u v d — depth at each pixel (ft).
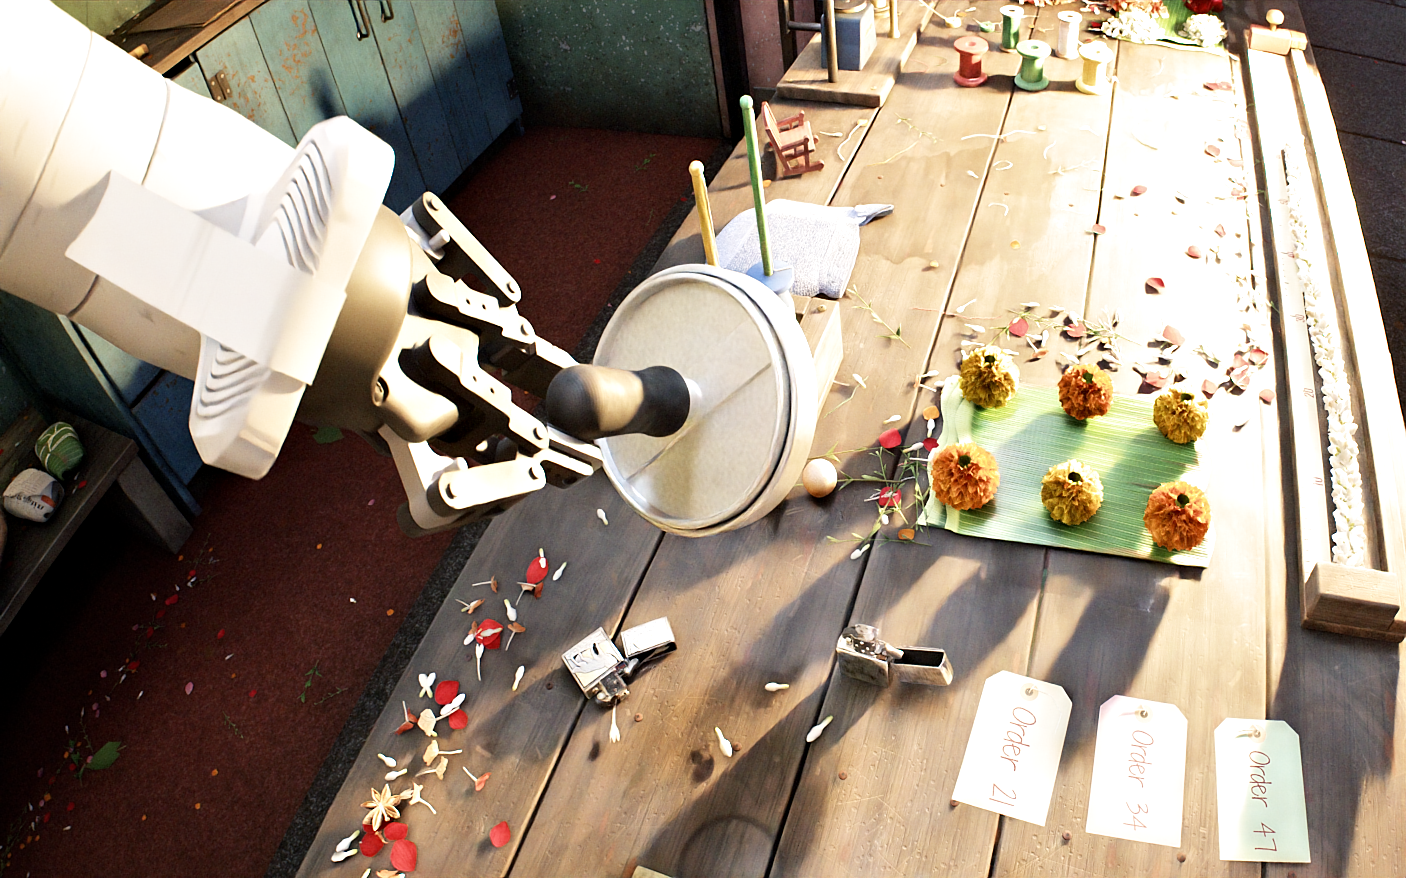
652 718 1.902
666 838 1.715
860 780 1.808
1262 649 1.984
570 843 1.698
